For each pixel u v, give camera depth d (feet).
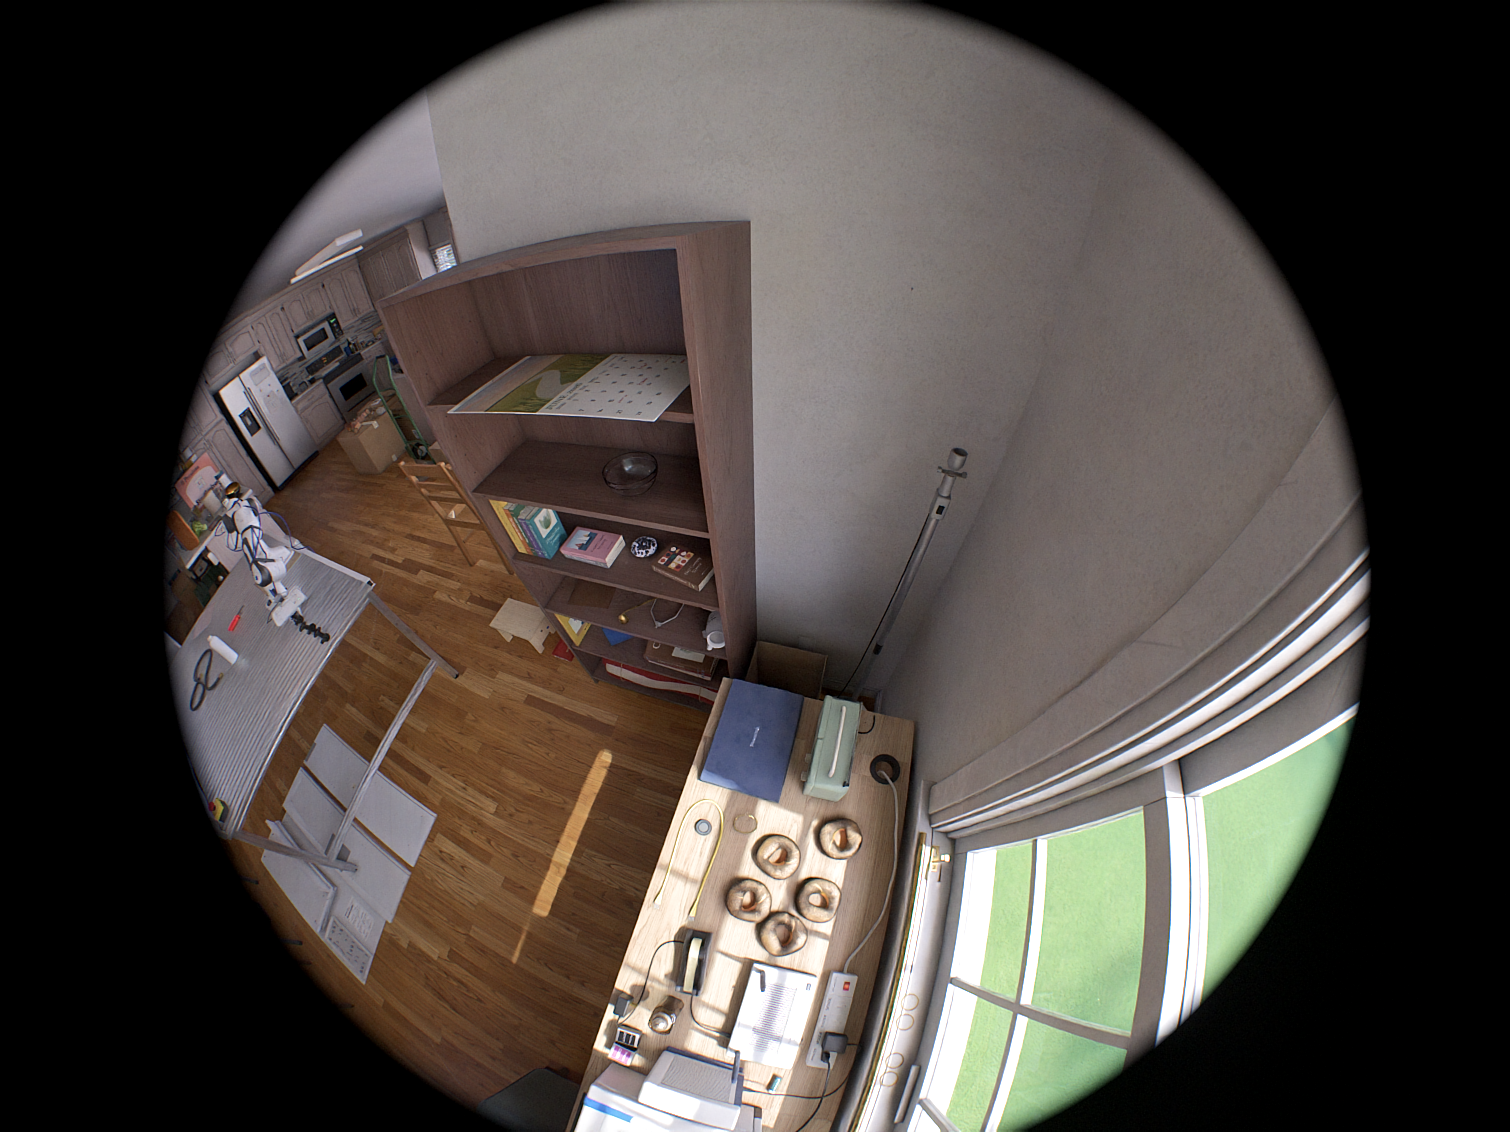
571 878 4.641
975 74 1.048
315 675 3.685
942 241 1.892
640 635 4.630
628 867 4.807
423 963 3.436
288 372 10.908
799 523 4.029
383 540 8.890
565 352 3.001
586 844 4.962
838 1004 2.147
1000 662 2.324
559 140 1.710
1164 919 0.713
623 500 3.210
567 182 1.967
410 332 2.233
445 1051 2.603
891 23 0.924
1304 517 0.473
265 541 5.228
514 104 1.449
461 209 2.109
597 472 3.467
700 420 2.213
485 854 4.692
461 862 4.554
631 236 1.610
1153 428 1.156
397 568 8.228
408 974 3.249
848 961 2.384
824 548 4.204
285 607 3.851
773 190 1.896
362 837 4.398
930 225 1.840
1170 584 1.023
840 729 3.084
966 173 1.534
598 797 5.402
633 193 2.018
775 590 4.976
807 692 6.248
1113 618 1.321
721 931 2.583
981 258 1.892
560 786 5.463
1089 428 1.650
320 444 13.112
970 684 2.734
